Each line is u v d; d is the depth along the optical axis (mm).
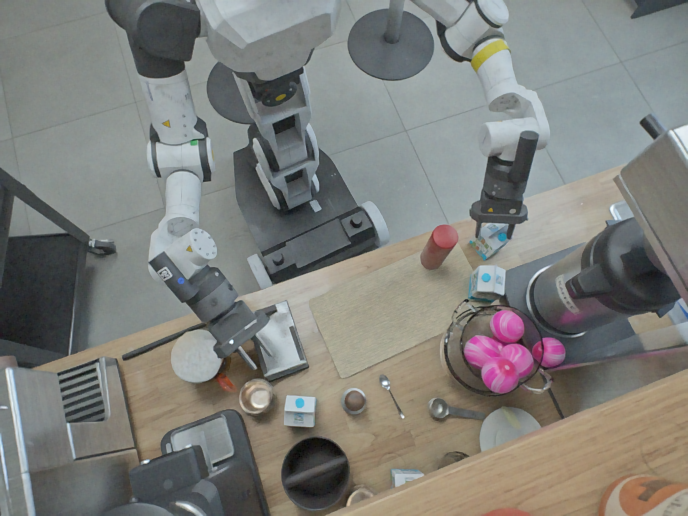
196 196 992
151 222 2194
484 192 1045
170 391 1100
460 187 2260
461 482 490
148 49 833
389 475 1052
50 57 2456
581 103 2403
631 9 2580
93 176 2260
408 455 1064
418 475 975
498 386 870
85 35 2498
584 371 916
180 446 1032
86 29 2510
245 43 876
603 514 469
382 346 1130
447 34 1016
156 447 1064
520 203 1023
